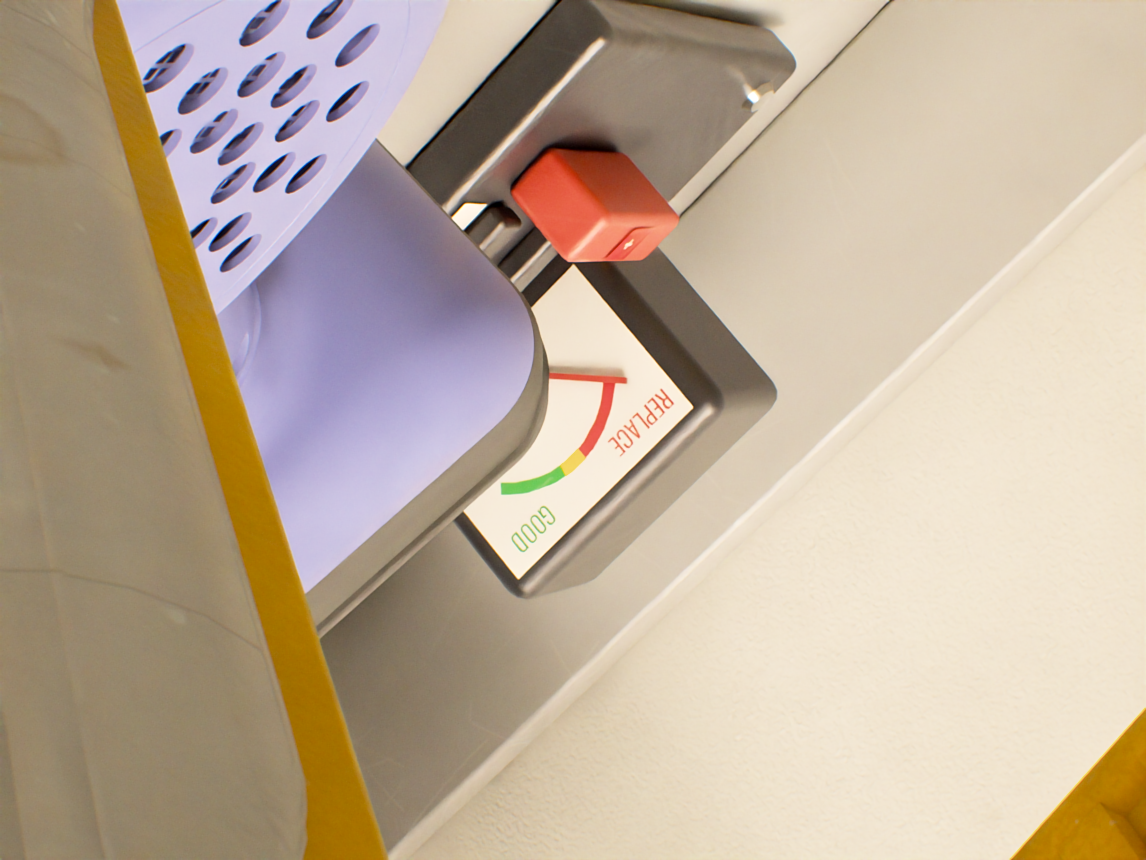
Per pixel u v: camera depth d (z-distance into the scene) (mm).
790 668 585
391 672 606
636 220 446
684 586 580
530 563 491
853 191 549
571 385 485
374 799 610
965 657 567
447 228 339
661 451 478
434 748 602
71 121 60
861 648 578
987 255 537
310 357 320
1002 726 564
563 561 490
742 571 589
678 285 501
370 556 346
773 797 589
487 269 338
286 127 182
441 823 620
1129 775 111
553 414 487
